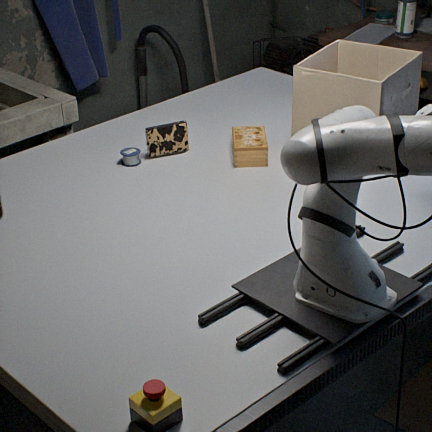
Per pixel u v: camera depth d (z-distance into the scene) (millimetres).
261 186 2342
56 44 3243
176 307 1850
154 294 1898
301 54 3737
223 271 1970
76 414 1565
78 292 1916
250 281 1881
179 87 3873
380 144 1558
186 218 2198
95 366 1684
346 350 1704
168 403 1501
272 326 1762
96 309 1855
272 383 1620
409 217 2160
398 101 2396
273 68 3977
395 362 2873
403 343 1753
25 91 2818
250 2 4016
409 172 1554
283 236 2100
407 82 2416
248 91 2986
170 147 2523
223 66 4030
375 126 1576
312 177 1613
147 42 3653
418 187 2302
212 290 1903
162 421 1499
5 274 1994
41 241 2122
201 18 3829
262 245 2066
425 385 2757
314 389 1654
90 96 3532
